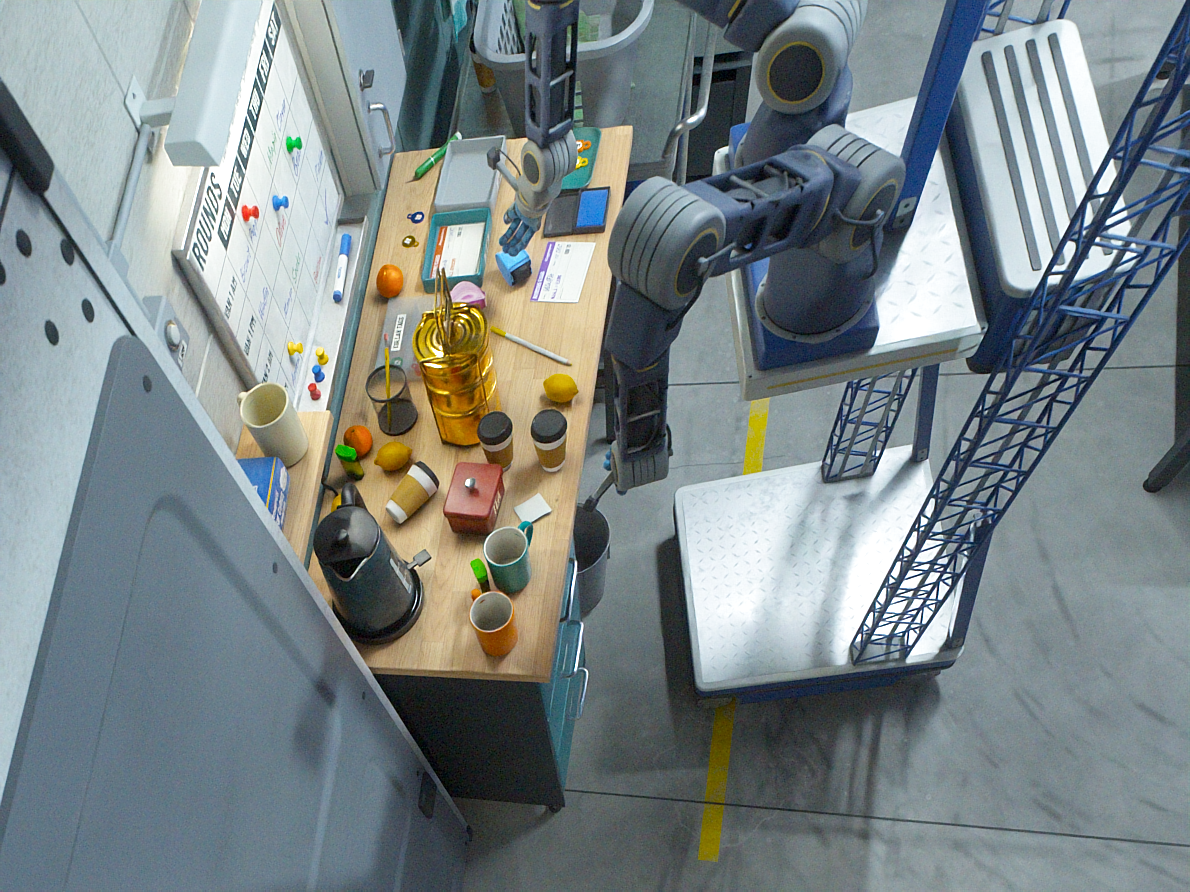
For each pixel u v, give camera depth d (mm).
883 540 2150
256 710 1078
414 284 1805
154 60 1104
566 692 2069
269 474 1318
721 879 2256
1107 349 1197
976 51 1254
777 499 2239
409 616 1632
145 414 782
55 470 696
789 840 2234
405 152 1884
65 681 716
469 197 1808
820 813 2228
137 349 761
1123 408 2247
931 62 1093
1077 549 2205
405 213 1849
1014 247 1181
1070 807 2089
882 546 2147
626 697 2420
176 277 1204
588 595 2406
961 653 2053
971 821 2137
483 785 2296
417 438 1725
